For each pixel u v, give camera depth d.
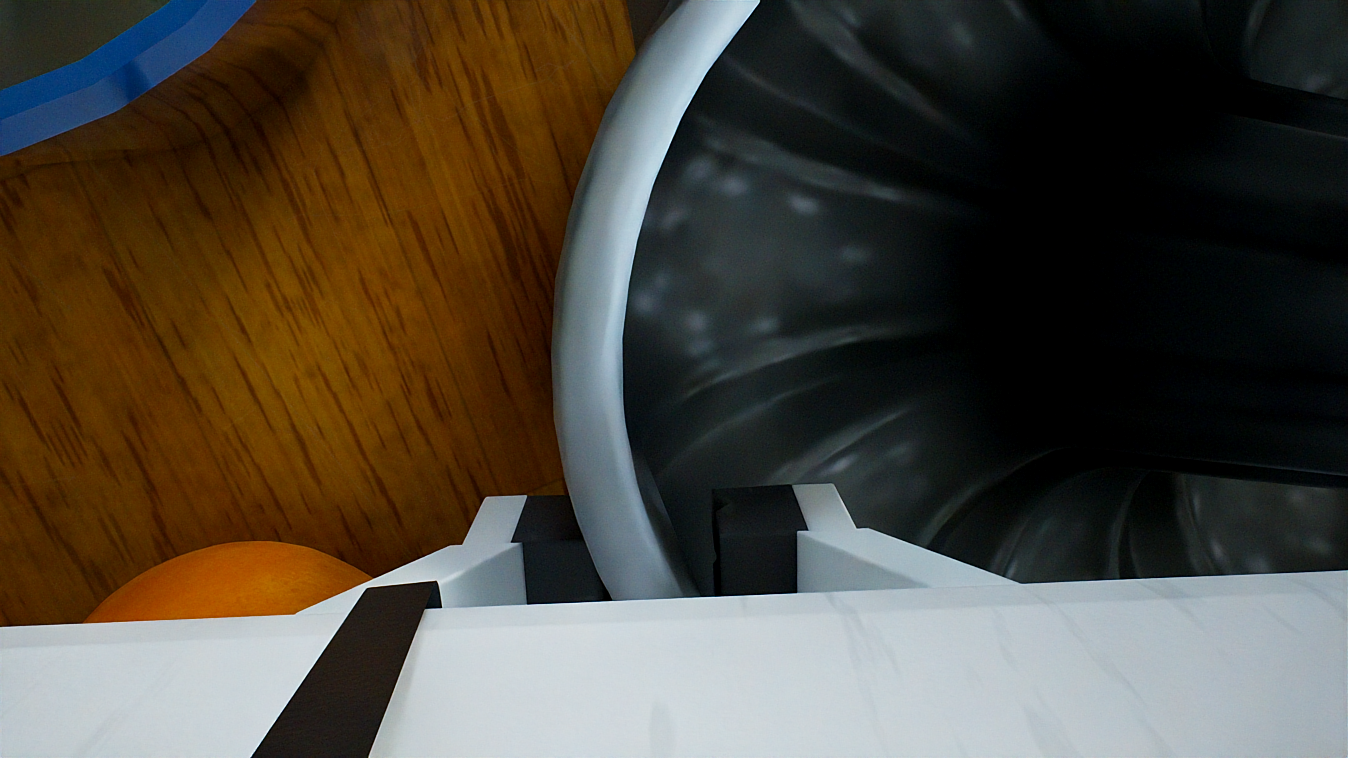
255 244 0.165
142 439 0.166
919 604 0.067
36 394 0.160
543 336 0.184
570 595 0.105
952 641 0.062
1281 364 0.138
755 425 0.195
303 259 0.168
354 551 0.181
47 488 0.163
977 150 0.181
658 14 0.118
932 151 0.185
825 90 0.184
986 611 0.065
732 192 0.180
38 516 0.163
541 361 0.184
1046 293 0.171
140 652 0.064
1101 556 0.225
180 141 0.137
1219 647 0.060
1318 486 0.154
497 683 0.059
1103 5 0.188
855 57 0.180
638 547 0.089
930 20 0.186
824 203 0.185
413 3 0.165
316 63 0.163
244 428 0.170
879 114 0.185
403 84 0.167
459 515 0.185
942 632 0.063
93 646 0.065
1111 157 0.165
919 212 0.184
